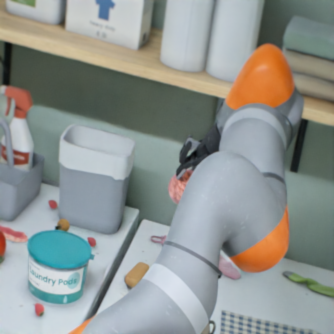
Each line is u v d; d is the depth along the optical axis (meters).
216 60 2.233
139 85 2.614
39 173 2.530
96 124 2.686
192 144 2.020
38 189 2.561
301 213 2.658
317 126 2.552
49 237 2.141
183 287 1.490
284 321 2.241
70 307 2.105
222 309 2.234
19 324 2.008
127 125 2.667
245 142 1.683
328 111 2.177
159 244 2.467
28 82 2.681
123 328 1.482
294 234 2.687
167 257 1.520
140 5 2.273
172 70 2.229
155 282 1.499
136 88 2.619
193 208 1.522
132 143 2.460
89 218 2.430
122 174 2.369
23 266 2.224
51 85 2.670
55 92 2.675
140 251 2.413
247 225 1.544
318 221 2.657
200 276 1.500
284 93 1.858
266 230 1.558
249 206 1.537
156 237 2.489
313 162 2.593
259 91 1.849
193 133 2.635
